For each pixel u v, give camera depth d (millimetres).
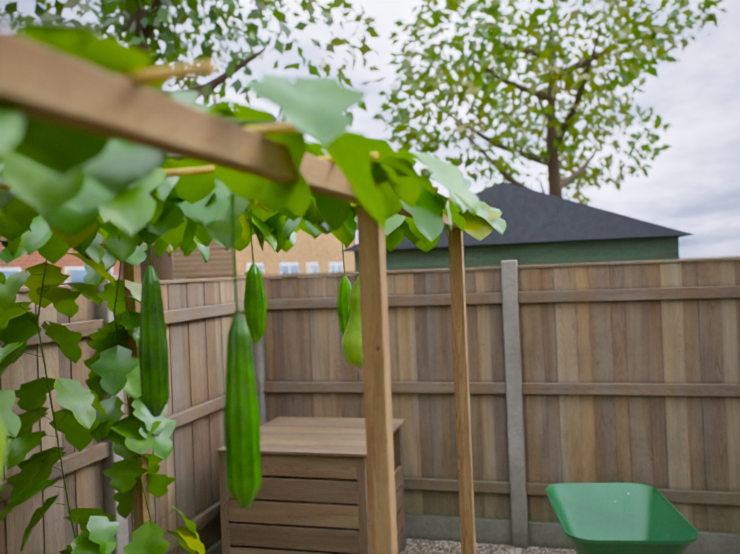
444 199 1809
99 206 1224
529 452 4740
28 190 803
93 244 2532
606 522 3959
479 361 4825
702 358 4450
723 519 4433
